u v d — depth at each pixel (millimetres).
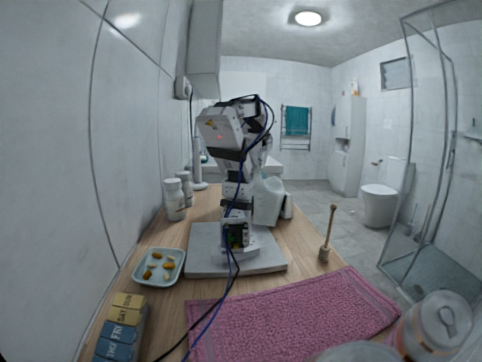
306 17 1530
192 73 762
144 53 327
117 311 146
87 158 191
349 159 2641
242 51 2866
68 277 124
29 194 90
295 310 192
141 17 261
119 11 181
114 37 198
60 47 98
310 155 3736
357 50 2213
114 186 264
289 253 329
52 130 121
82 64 147
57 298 93
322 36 2029
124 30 219
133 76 299
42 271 86
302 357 125
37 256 86
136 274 232
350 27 1613
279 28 1974
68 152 152
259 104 325
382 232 1711
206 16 690
